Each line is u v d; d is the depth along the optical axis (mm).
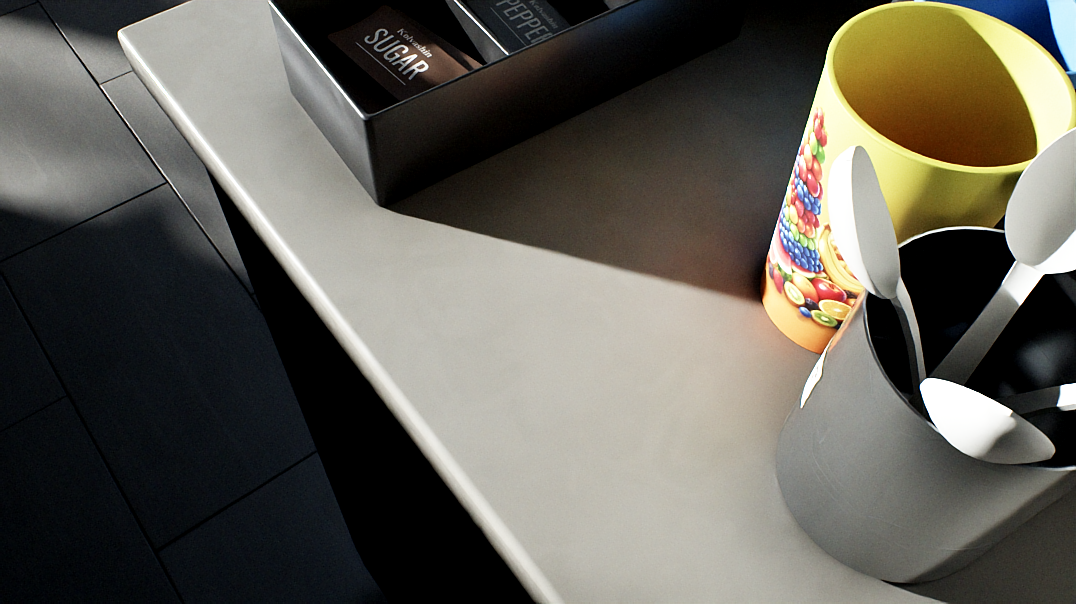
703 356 382
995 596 329
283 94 461
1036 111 311
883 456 273
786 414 368
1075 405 266
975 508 268
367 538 926
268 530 1270
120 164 1639
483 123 418
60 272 1504
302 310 524
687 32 462
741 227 421
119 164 1639
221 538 1262
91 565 1237
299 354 632
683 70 480
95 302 1473
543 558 332
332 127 422
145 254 1529
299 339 595
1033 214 282
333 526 1276
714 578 330
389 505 651
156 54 475
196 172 1633
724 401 370
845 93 343
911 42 330
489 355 379
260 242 523
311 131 447
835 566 333
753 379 376
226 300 1483
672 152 447
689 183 436
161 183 1617
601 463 354
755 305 397
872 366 262
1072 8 363
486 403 367
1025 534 342
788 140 453
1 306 1464
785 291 371
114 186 1610
